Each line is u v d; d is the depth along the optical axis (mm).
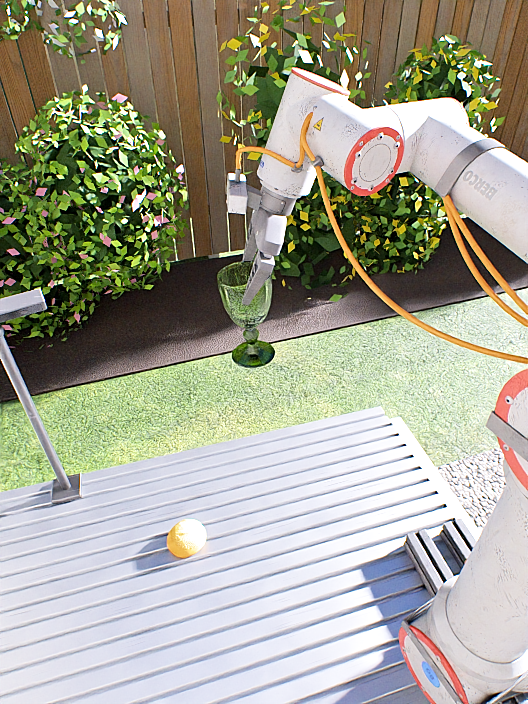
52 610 816
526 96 3660
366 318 2969
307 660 754
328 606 819
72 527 948
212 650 766
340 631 787
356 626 793
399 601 824
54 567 877
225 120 3049
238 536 924
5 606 821
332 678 734
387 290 3226
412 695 714
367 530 932
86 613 812
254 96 3019
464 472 2068
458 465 2098
